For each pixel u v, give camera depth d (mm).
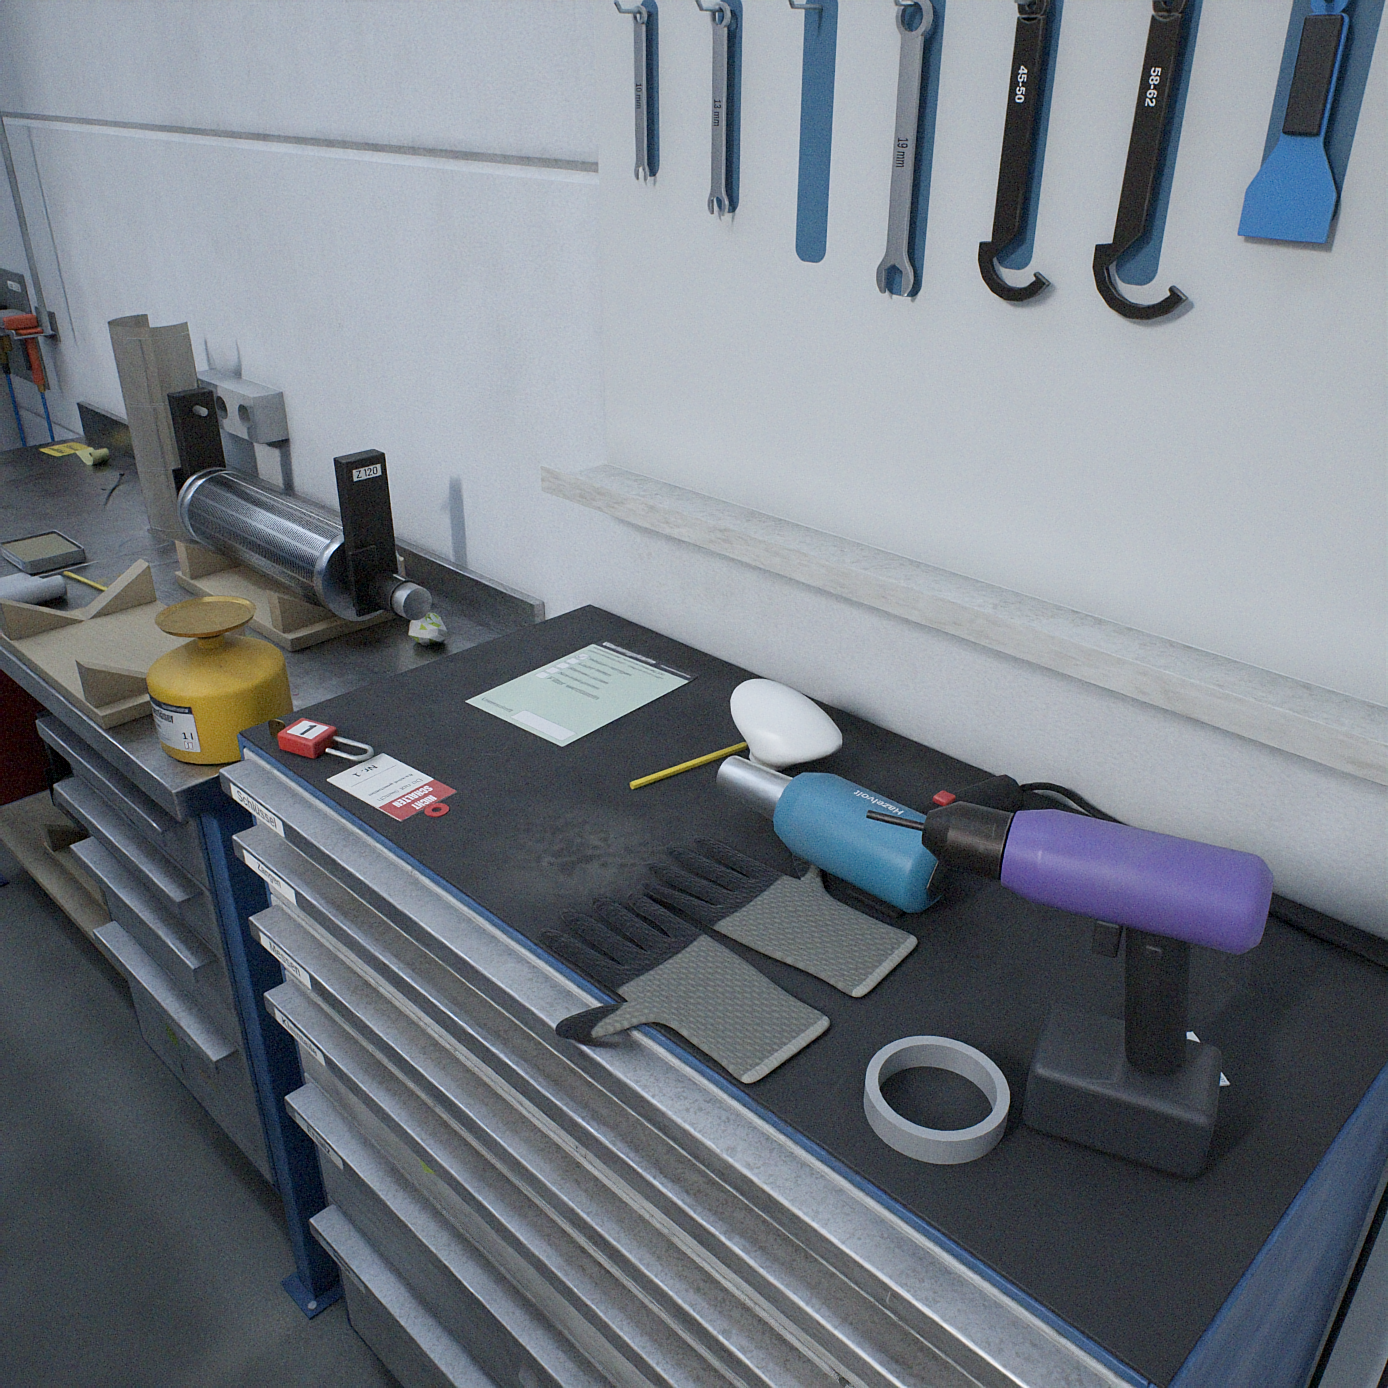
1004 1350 677
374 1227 1452
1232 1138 787
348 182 1640
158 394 1925
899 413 1121
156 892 1547
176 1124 2091
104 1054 2236
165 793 1356
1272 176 829
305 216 1742
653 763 1201
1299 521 904
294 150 1710
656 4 1164
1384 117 785
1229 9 827
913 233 1051
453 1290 1332
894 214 1040
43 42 2151
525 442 1554
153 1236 1893
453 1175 1135
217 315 2026
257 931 1296
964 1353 685
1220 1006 897
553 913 989
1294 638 934
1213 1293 688
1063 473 1025
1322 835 986
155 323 2203
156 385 1919
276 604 1641
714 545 1207
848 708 1309
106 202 2182
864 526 1192
